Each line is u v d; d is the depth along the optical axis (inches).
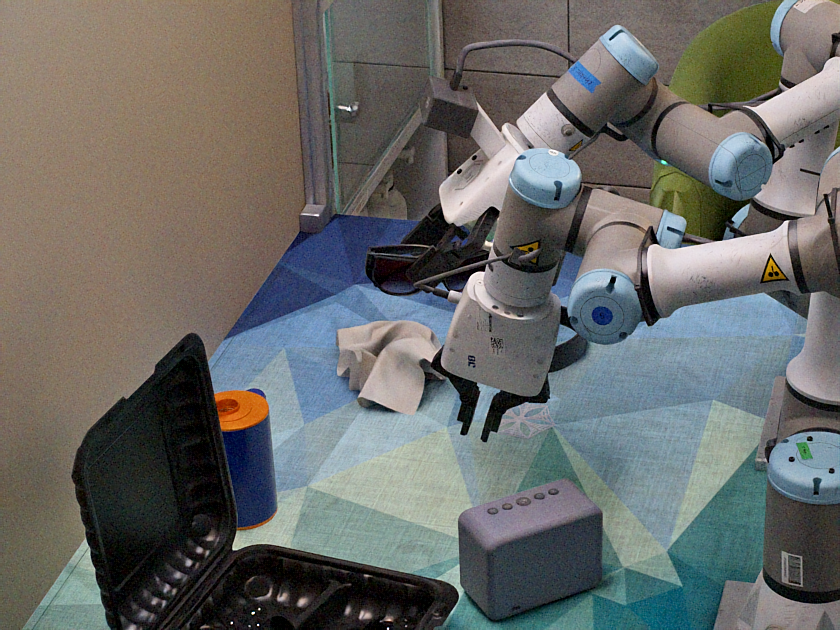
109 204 82.61
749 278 68.24
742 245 68.46
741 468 85.91
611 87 78.86
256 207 99.83
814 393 73.18
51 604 79.35
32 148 75.23
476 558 76.84
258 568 79.43
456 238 105.29
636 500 84.19
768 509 71.33
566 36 143.07
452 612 78.12
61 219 78.30
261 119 99.32
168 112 87.76
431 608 75.44
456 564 80.83
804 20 83.60
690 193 116.43
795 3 84.44
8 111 73.01
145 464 75.61
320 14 102.71
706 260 68.69
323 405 91.61
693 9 139.62
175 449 77.41
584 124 79.52
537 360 77.44
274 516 84.18
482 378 78.59
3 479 75.35
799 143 85.09
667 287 69.07
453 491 85.30
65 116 77.75
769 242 68.08
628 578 79.56
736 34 128.44
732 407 90.14
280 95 101.68
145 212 86.36
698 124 78.85
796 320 96.62
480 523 76.70
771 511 71.06
